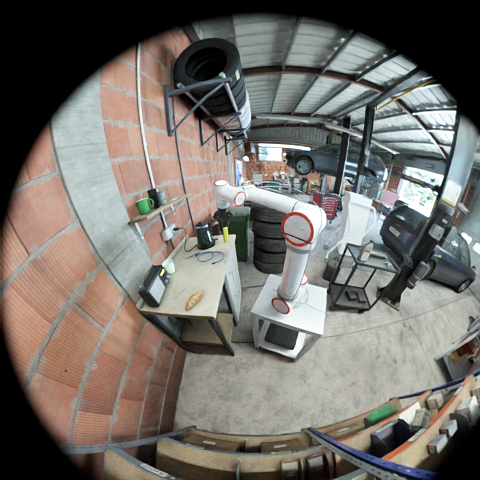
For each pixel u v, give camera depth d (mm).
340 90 1564
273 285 1025
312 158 4019
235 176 4199
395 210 2291
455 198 454
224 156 2558
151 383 662
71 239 244
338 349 1299
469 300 1323
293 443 555
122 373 454
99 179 300
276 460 351
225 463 329
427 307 1515
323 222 435
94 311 372
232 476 271
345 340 1368
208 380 1094
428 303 1576
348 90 1492
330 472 248
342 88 1448
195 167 1348
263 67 1056
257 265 2212
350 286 1769
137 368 580
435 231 751
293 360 1229
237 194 555
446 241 711
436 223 716
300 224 387
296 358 1156
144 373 627
